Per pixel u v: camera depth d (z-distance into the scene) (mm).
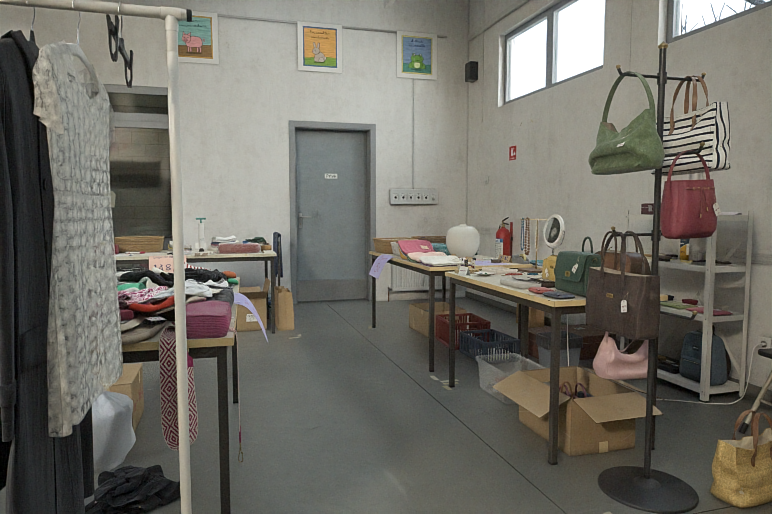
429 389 3490
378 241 5062
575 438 2530
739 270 3241
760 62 3241
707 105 2110
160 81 6001
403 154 6844
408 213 6920
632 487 2204
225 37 6155
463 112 7028
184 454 1367
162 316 1930
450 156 7022
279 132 6399
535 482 2296
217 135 6209
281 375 3789
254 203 6379
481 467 2430
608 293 2128
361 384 3592
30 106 1160
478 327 4509
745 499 2091
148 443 2683
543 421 2733
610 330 2119
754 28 3272
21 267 1074
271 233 6459
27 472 1082
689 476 2346
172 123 1303
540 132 5471
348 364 4059
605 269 2269
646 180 4127
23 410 1071
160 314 1931
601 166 2120
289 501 2147
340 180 6801
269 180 6407
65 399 1111
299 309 6320
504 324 5479
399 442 2693
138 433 2804
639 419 2987
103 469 2384
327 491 2223
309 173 6687
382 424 2919
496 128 6335
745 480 2079
